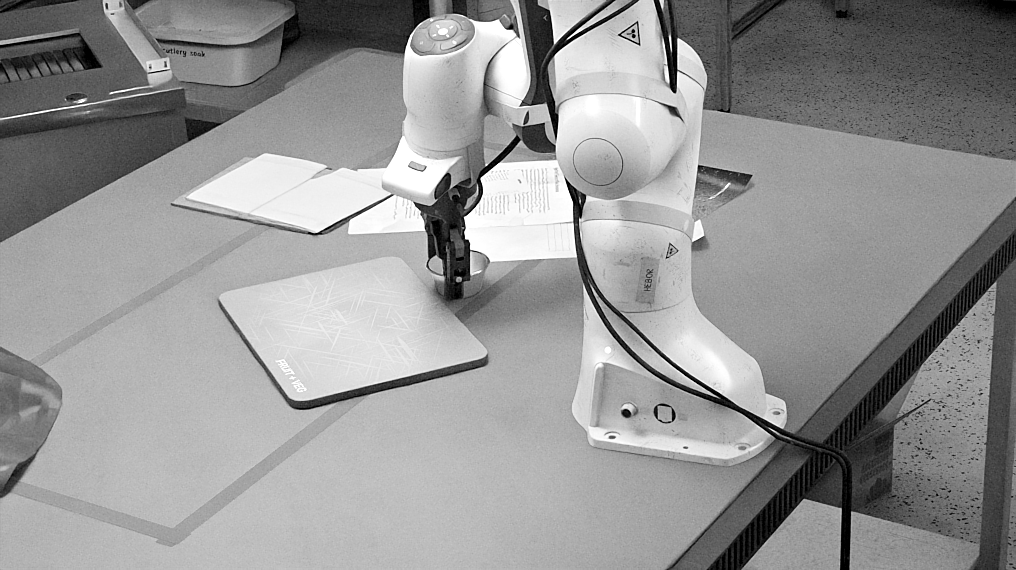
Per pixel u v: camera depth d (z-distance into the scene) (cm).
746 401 210.6
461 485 207.1
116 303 247.8
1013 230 255.7
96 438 218.8
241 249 260.0
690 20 583.4
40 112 315.3
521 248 256.3
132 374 231.4
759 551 301.7
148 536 201.2
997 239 253.6
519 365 229.3
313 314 240.3
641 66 195.7
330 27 422.7
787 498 207.0
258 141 292.5
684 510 201.2
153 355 235.3
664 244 205.9
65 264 258.4
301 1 439.8
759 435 211.4
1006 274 277.2
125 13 355.8
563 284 247.0
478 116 229.6
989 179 269.3
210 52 391.0
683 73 204.7
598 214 207.8
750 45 562.7
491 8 360.9
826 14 582.9
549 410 219.9
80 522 204.1
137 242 263.3
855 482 348.7
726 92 512.3
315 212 266.8
